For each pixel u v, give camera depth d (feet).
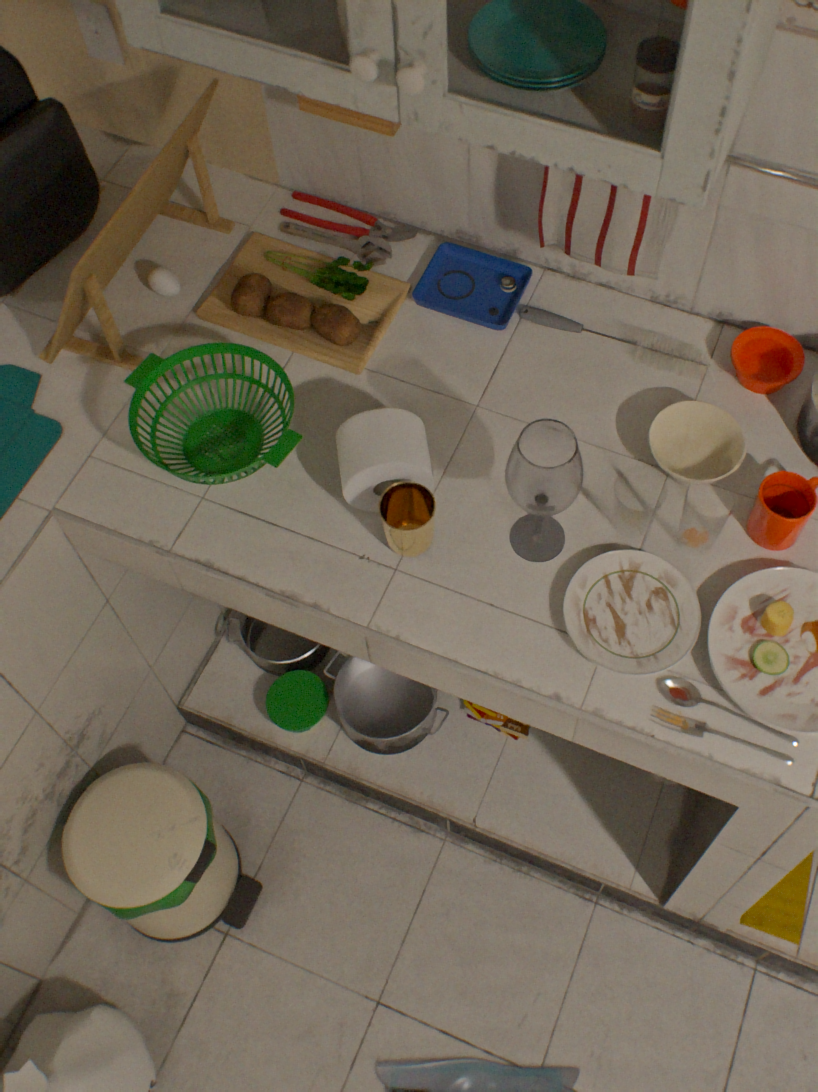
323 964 7.098
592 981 7.060
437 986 7.037
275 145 6.251
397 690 7.710
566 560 5.240
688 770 4.879
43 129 5.628
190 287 6.099
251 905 7.144
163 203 6.318
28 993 6.922
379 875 7.387
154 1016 6.933
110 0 5.830
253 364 5.523
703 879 6.150
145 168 6.577
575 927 7.228
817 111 4.754
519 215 5.957
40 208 5.851
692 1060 6.831
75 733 6.368
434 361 5.848
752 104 4.849
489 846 7.455
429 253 6.245
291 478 5.463
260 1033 6.889
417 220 6.304
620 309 6.044
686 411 5.505
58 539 5.512
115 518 5.337
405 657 5.097
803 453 5.566
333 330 5.727
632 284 6.053
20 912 6.455
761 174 5.133
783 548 5.245
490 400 5.719
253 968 7.082
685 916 6.957
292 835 7.518
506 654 4.989
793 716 4.744
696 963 7.121
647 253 5.478
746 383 5.723
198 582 5.359
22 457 5.502
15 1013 6.840
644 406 5.708
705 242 5.603
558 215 5.491
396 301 6.000
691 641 4.936
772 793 4.719
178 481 5.448
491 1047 6.859
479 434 5.609
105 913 7.247
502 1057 6.831
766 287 5.692
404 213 6.298
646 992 7.029
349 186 6.292
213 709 7.641
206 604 7.566
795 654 4.919
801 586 5.067
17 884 6.305
